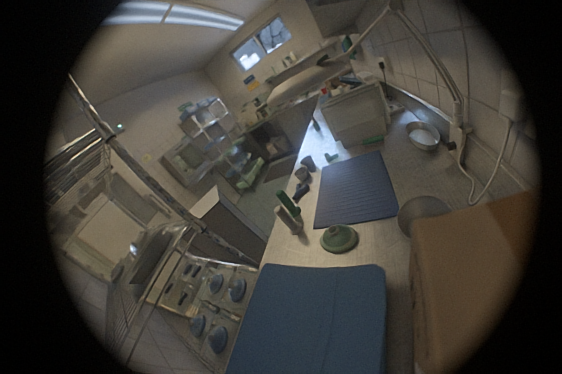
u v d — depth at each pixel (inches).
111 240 40.93
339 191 19.29
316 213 18.68
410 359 5.15
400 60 19.49
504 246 2.41
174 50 60.65
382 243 11.98
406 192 13.99
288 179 102.36
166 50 55.70
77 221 15.51
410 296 7.92
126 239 46.34
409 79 19.76
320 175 24.23
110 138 8.53
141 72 55.27
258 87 116.23
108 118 49.66
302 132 111.66
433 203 10.39
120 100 54.85
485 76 5.87
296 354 6.22
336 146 28.24
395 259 10.40
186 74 95.17
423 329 3.59
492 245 2.69
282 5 70.69
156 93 74.16
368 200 15.91
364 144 22.56
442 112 13.80
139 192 55.77
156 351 10.95
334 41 82.15
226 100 128.96
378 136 21.50
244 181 110.34
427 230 4.39
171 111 83.05
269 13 75.45
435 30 8.38
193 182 85.36
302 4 68.63
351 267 8.89
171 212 67.60
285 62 98.90
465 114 9.98
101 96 43.09
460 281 2.77
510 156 5.88
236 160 123.68
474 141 9.09
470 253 3.03
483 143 8.32
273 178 114.46
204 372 11.66
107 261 38.11
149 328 15.66
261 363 6.39
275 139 139.78
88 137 7.49
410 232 11.10
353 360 4.94
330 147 29.14
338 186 20.06
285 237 18.58
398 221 11.06
